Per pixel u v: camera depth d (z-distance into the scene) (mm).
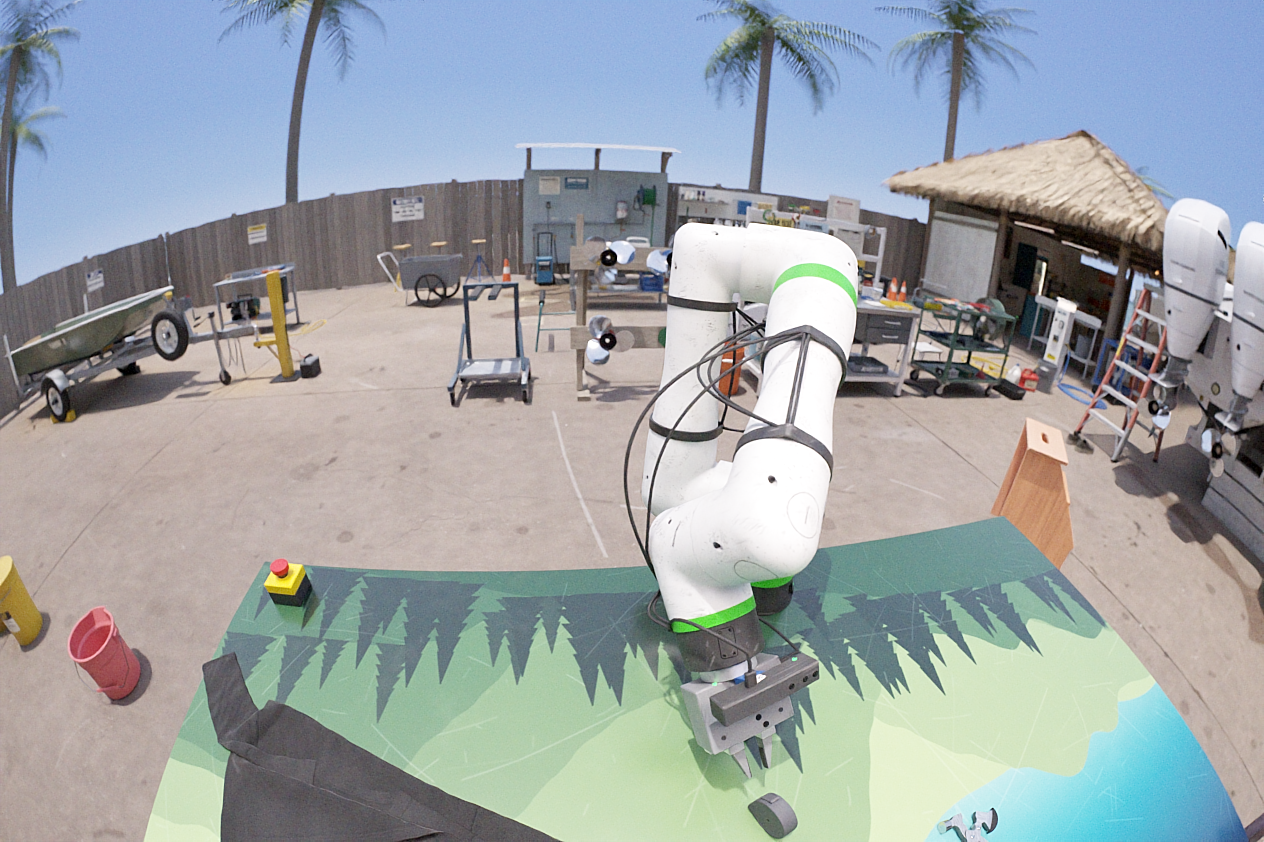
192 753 407
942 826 414
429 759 540
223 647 613
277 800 403
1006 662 672
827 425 486
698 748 596
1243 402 1387
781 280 628
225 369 3639
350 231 7398
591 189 7659
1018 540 1003
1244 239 1072
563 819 486
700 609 501
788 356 536
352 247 7535
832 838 446
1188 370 2063
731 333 5264
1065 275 9678
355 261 7661
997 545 992
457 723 604
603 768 563
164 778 340
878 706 639
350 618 752
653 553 548
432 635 751
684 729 626
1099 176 4486
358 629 733
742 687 445
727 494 459
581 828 476
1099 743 442
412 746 553
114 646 915
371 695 618
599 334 3391
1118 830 269
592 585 900
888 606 844
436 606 814
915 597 860
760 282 677
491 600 844
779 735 610
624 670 725
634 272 8688
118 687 868
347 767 491
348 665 660
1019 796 422
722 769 563
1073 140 5841
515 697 661
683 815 498
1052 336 5059
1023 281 9130
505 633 777
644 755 585
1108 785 358
